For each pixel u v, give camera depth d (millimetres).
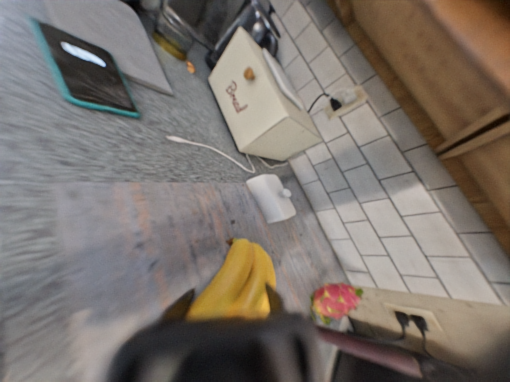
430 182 376
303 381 76
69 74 193
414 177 393
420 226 398
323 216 564
